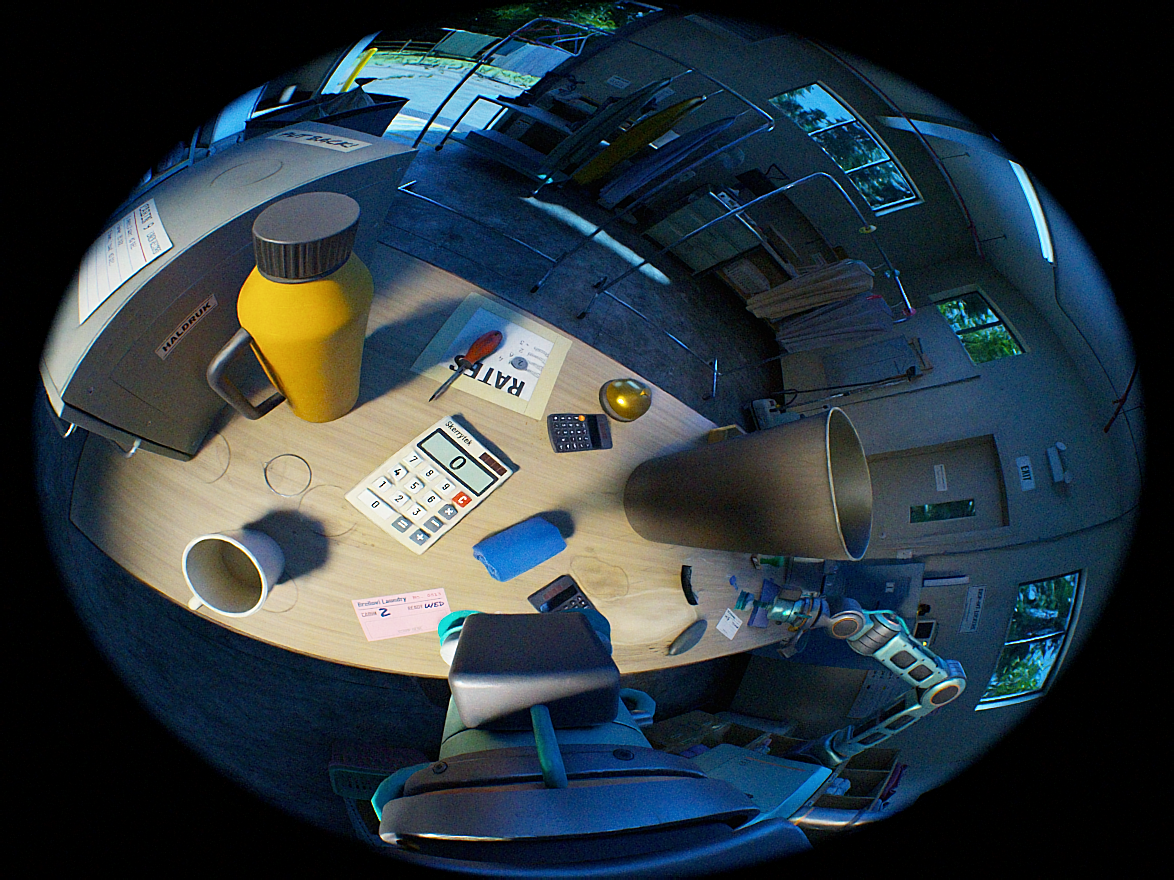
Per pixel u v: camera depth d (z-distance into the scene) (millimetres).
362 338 176
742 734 1173
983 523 1171
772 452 285
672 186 2250
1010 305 1058
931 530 1518
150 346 67
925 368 1873
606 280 2056
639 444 527
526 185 1860
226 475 197
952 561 1191
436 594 299
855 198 1621
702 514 350
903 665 253
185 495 160
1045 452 780
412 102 1227
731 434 638
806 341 1606
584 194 2271
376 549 279
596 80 972
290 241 66
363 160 113
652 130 621
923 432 1776
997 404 1240
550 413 441
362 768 360
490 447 381
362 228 206
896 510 1833
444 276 384
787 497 259
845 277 1150
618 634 420
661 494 408
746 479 300
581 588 406
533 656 52
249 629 161
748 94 832
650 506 425
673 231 2396
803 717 1210
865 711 912
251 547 154
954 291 1668
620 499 479
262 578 145
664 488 406
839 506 399
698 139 611
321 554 243
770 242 2276
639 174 871
